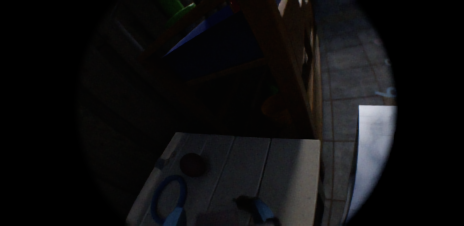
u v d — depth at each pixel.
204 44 0.349
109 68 0.472
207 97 0.864
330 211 0.527
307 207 0.208
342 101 0.835
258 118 0.874
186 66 0.437
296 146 0.288
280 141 0.315
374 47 0.941
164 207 0.352
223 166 0.352
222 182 0.321
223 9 0.575
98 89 0.440
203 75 0.446
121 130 0.519
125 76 0.544
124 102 0.511
